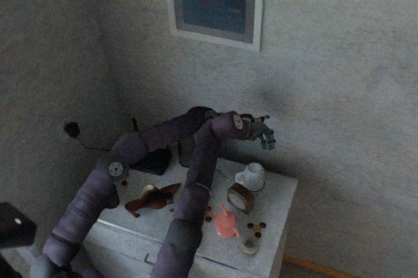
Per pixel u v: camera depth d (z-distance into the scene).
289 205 1.654
